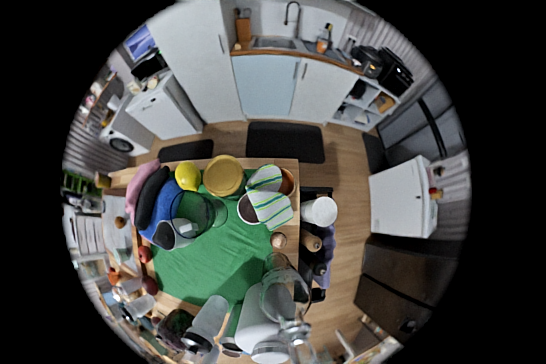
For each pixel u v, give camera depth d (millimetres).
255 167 369
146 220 250
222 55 526
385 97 817
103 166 771
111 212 304
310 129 1382
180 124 1043
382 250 840
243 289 313
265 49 507
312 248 284
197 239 334
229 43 453
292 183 338
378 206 1108
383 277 705
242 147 1345
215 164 244
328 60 512
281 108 1148
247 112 1214
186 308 288
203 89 826
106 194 317
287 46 646
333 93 846
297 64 623
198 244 332
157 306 272
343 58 536
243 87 872
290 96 974
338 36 431
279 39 578
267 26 473
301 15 299
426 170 459
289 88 878
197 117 1184
